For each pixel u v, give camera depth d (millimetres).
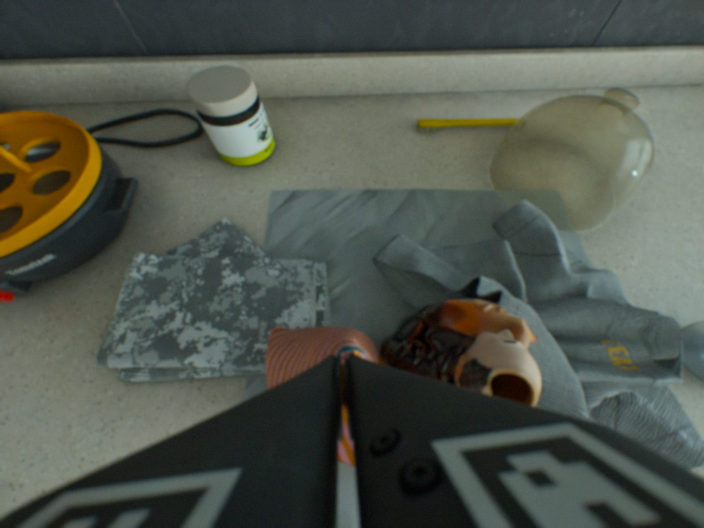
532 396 113
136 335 226
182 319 234
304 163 347
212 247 277
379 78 390
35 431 214
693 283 288
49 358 238
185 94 384
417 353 161
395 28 355
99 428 216
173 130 366
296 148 358
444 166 352
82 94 372
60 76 350
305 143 363
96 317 254
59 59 345
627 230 316
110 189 261
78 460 207
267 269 257
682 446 203
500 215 319
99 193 249
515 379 133
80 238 244
